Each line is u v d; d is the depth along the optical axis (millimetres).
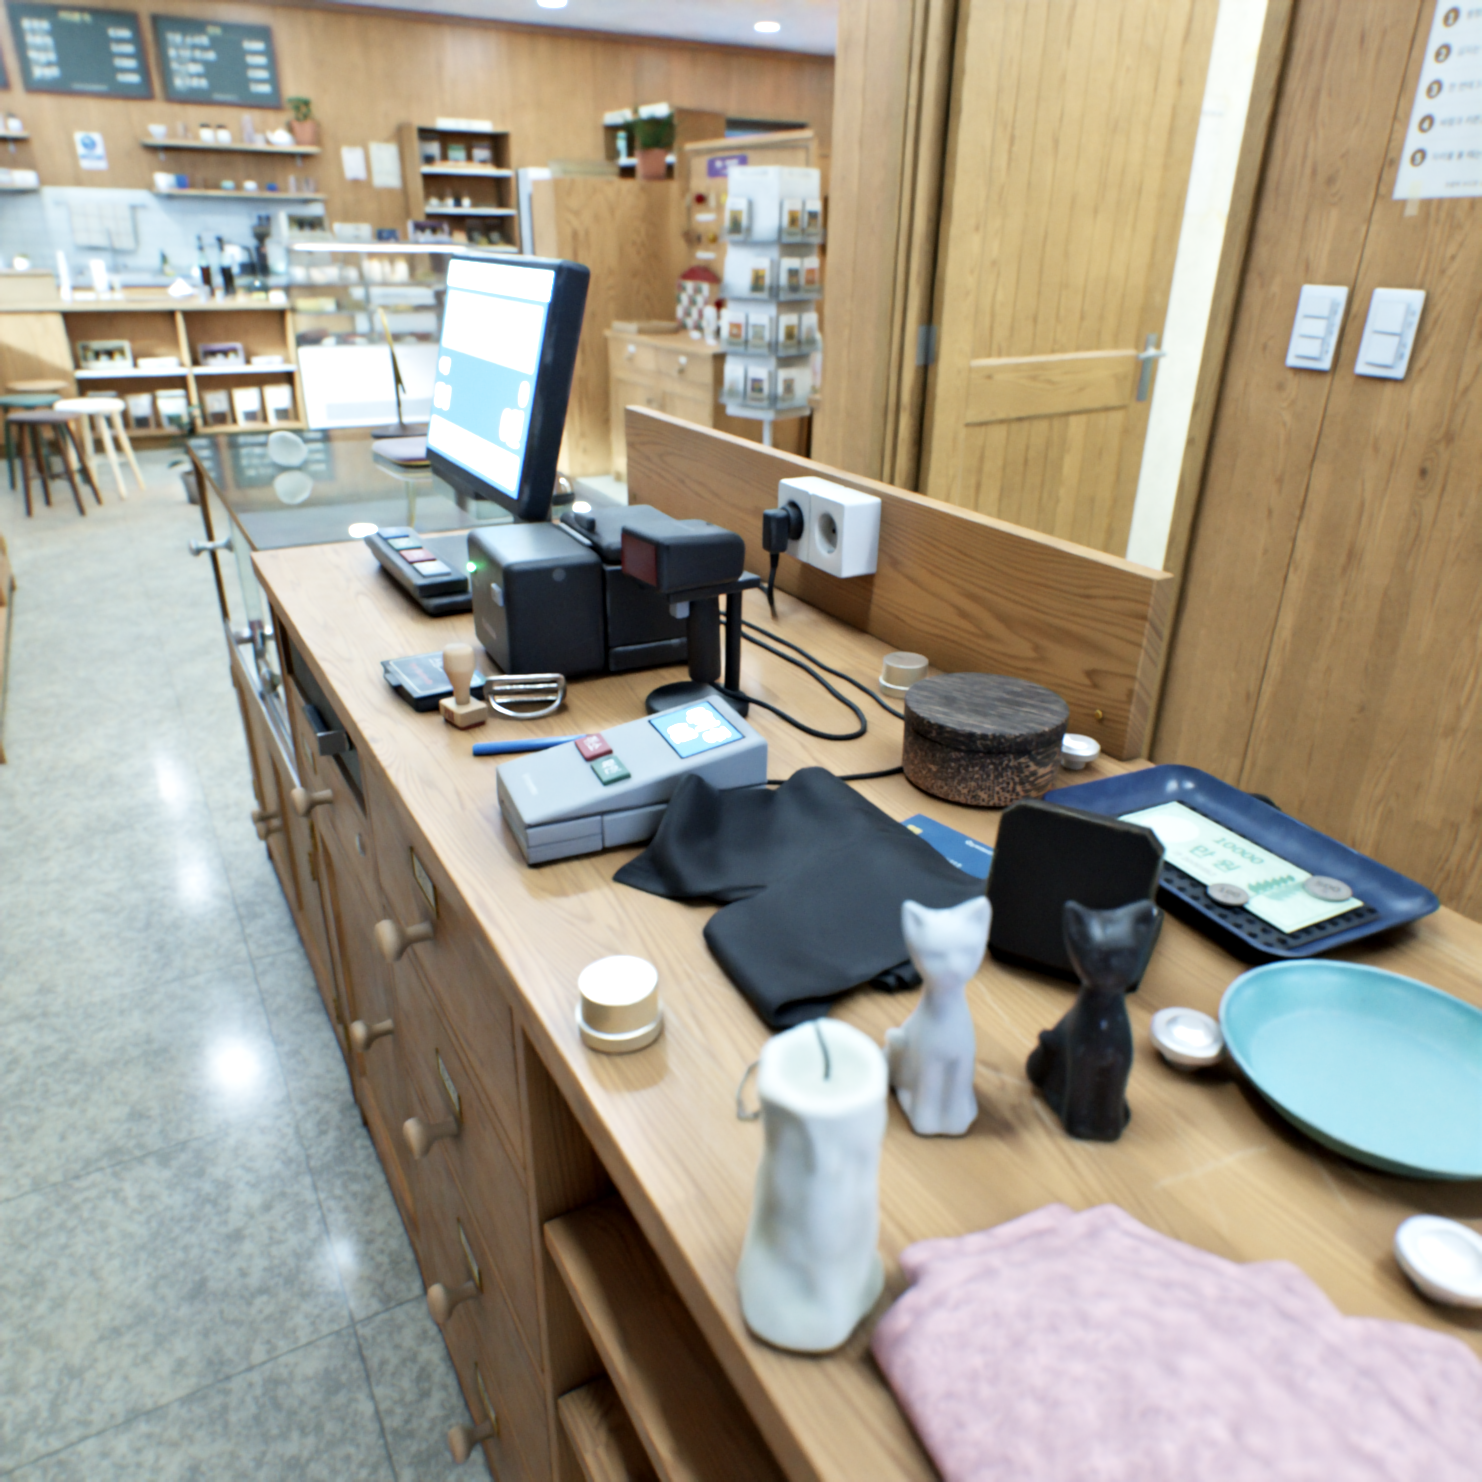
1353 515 1764
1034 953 609
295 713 1440
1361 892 696
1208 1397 364
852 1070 392
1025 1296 405
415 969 1007
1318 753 1899
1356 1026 581
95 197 7983
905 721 829
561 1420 850
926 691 839
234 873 2433
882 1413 391
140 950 2172
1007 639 965
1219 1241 461
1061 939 600
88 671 3498
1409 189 1600
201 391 6914
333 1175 1668
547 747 876
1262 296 1825
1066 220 2789
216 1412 1337
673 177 7797
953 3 2418
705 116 7169
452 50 8749
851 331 2795
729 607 938
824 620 1186
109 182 8000
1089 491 3222
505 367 1156
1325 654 1852
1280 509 1870
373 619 1162
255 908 2311
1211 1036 547
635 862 721
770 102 10152
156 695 3332
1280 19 1699
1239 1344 381
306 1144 1723
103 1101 1801
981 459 2913
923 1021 498
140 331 6722
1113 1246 441
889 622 1110
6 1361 1393
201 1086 1835
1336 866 717
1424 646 1708
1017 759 781
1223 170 3208
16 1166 1676
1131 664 849
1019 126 2595
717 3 8001
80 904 2314
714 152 5556
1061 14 2552
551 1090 720
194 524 5202
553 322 1063
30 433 5622
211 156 8237
